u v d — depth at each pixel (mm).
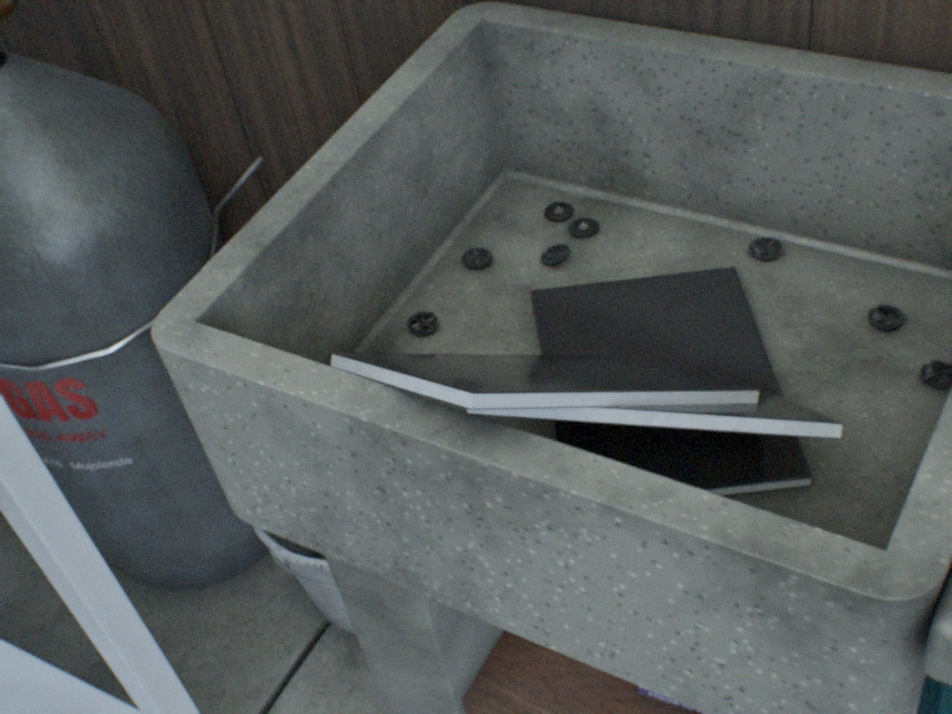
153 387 1307
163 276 1247
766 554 625
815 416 753
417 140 1001
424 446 718
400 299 1046
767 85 938
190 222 1272
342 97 1260
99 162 1180
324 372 764
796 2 923
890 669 646
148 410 1323
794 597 634
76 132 1178
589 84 1026
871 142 927
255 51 1278
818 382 916
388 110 959
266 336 894
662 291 990
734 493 851
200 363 789
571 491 672
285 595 1573
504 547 756
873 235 987
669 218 1072
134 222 1195
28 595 1633
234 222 1527
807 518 833
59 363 1238
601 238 1067
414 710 1193
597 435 888
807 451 872
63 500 988
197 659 1524
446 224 1084
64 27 1419
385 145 961
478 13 1043
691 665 741
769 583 637
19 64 1175
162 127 1265
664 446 875
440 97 1013
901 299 963
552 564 740
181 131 1447
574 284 1030
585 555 713
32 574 1657
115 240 1184
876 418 884
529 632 823
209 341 800
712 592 671
